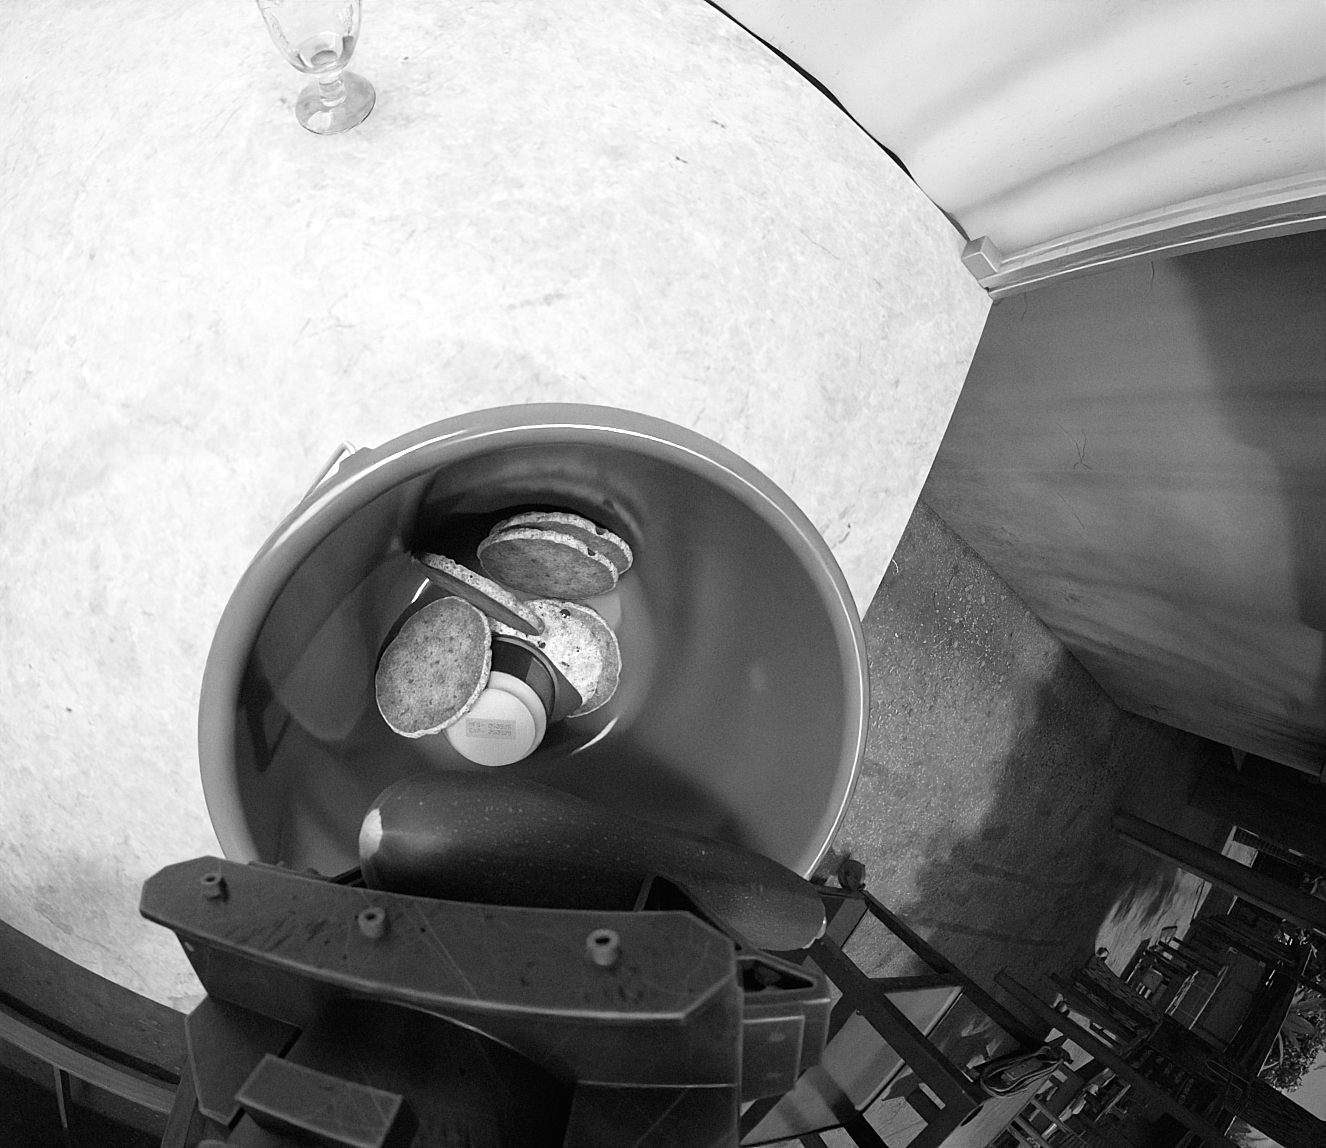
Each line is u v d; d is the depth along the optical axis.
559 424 0.212
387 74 0.339
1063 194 0.441
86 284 0.278
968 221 0.568
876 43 0.399
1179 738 3.319
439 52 0.350
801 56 0.458
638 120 0.426
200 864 0.078
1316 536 0.624
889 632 1.744
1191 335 0.545
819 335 0.525
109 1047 0.928
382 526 0.245
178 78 0.265
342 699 0.325
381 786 0.342
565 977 0.062
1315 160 0.194
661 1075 0.068
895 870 1.984
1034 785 2.319
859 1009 1.006
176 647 0.355
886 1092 2.520
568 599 0.468
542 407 0.210
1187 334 0.549
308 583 0.212
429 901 0.077
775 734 0.348
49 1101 0.782
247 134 0.307
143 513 0.332
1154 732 2.995
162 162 0.282
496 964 0.064
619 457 0.241
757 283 0.493
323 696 0.292
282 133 0.319
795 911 0.178
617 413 0.221
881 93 0.453
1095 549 1.295
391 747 0.385
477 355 0.416
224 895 0.071
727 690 0.395
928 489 1.619
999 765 2.145
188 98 0.276
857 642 0.282
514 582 0.431
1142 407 0.743
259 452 0.364
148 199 0.285
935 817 2.020
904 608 1.754
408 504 0.240
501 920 0.074
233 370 0.346
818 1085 1.068
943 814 2.039
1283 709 1.239
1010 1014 1.071
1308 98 0.159
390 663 0.391
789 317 0.510
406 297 0.387
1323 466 0.509
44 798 0.306
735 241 0.479
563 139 0.407
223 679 0.177
